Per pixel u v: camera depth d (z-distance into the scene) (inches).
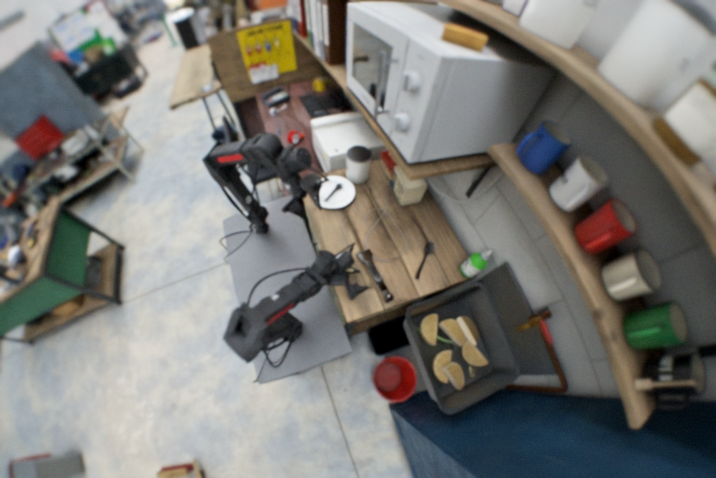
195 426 58.44
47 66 43.37
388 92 18.08
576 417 16.51
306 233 40.04
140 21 249.80
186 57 141.19
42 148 63.19
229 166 26.71
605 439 11.55
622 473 7.96
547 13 6.87
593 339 17.60
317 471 54.67
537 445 16.38
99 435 55.75
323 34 31.91
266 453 56.33
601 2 5.94
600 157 12.43
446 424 31.52
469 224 33.48
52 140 63.67
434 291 33.59
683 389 6.85
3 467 45.50
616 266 11.30
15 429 52.61
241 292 36.80
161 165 94.49
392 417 56.12
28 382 60.17
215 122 103.48
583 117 12.30
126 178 93.76
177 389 61.91
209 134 99.97
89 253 79.62
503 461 16.95
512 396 29.75
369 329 53.06
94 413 58.16
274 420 59.35
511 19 9.39
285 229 40.43
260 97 62.46
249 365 64.37
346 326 45.41
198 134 100.78
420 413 41.53
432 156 19.97
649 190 9.54
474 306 36.36
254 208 33.70
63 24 71.85
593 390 18.00
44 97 51.22
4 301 39.15
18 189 63.72
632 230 10.12
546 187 15.33
